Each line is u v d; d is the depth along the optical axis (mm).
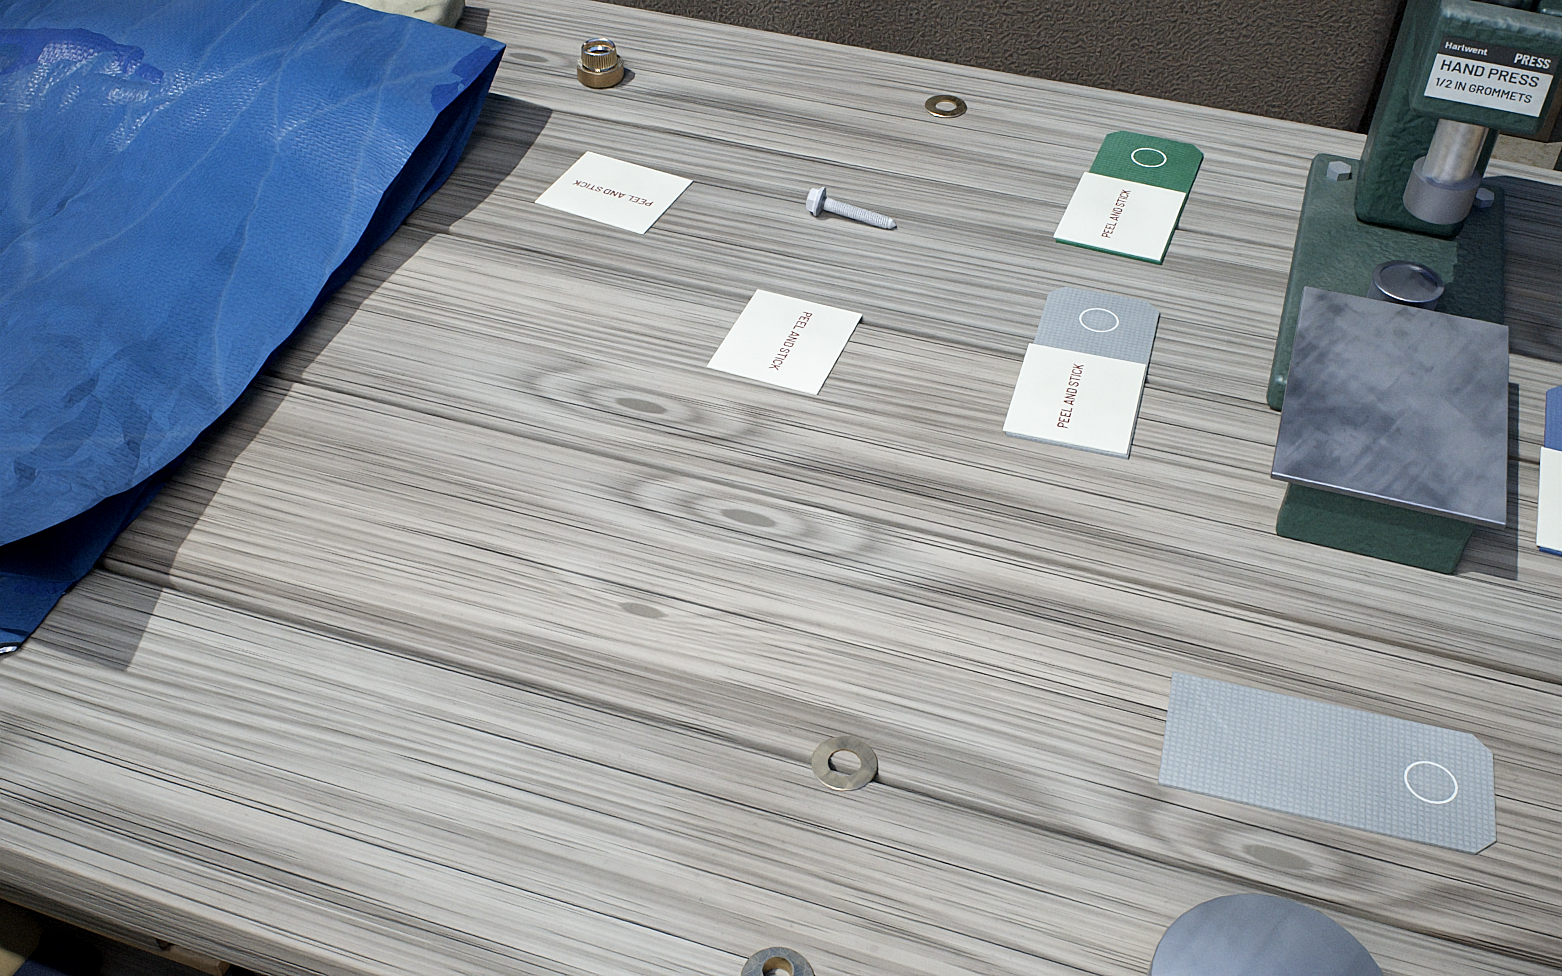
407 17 965
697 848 607
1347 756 640
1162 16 1176
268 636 680
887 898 593
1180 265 882
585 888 594
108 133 897
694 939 579
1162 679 670
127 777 627
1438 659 680
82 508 671
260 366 780
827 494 748
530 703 656
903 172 948
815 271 875
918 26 1245
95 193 864
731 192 929
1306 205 891
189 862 600
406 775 630
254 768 631
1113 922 587
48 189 869
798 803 622
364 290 856
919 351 826
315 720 649
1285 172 951
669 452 767
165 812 616
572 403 792
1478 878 602
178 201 851
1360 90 1162
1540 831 618
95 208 854
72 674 664
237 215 844
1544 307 860
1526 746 647
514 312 844
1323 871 604
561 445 777
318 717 650
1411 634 690
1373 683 670
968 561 718
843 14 1255
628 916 586
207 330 790
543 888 594
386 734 644
